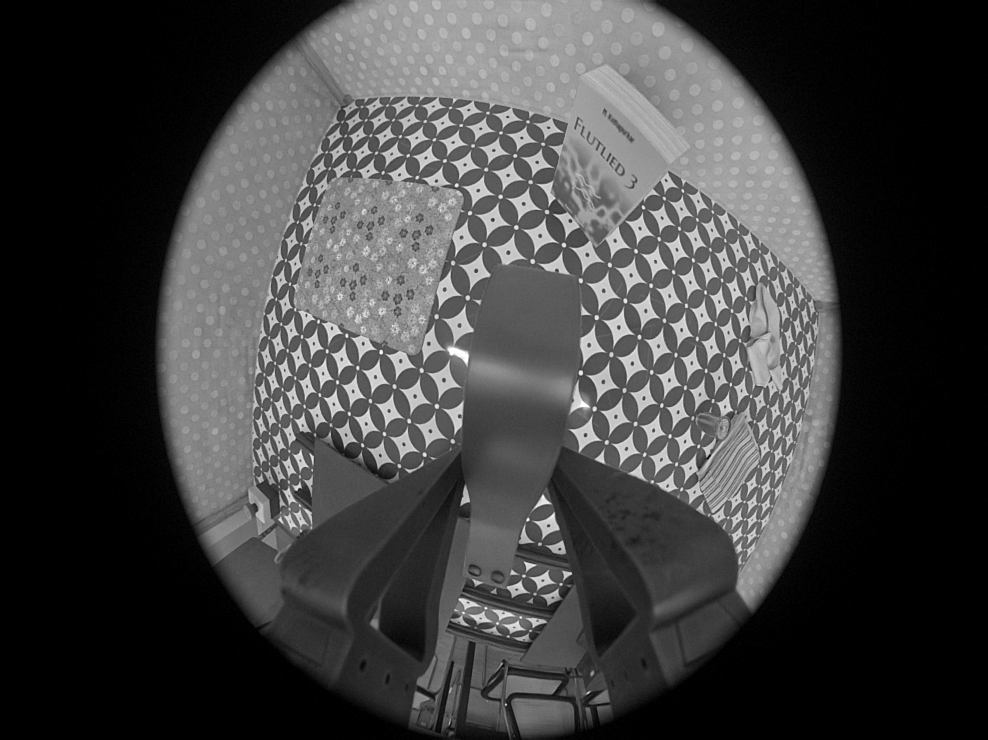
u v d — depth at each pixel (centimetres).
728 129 17.0
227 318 27.1
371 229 33.3
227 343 28.0
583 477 5.2
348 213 33.6
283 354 35.4
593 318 31.6
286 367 35.3
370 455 34.3
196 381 21.9
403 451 33.8
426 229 32.6
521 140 31.6
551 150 31.4
